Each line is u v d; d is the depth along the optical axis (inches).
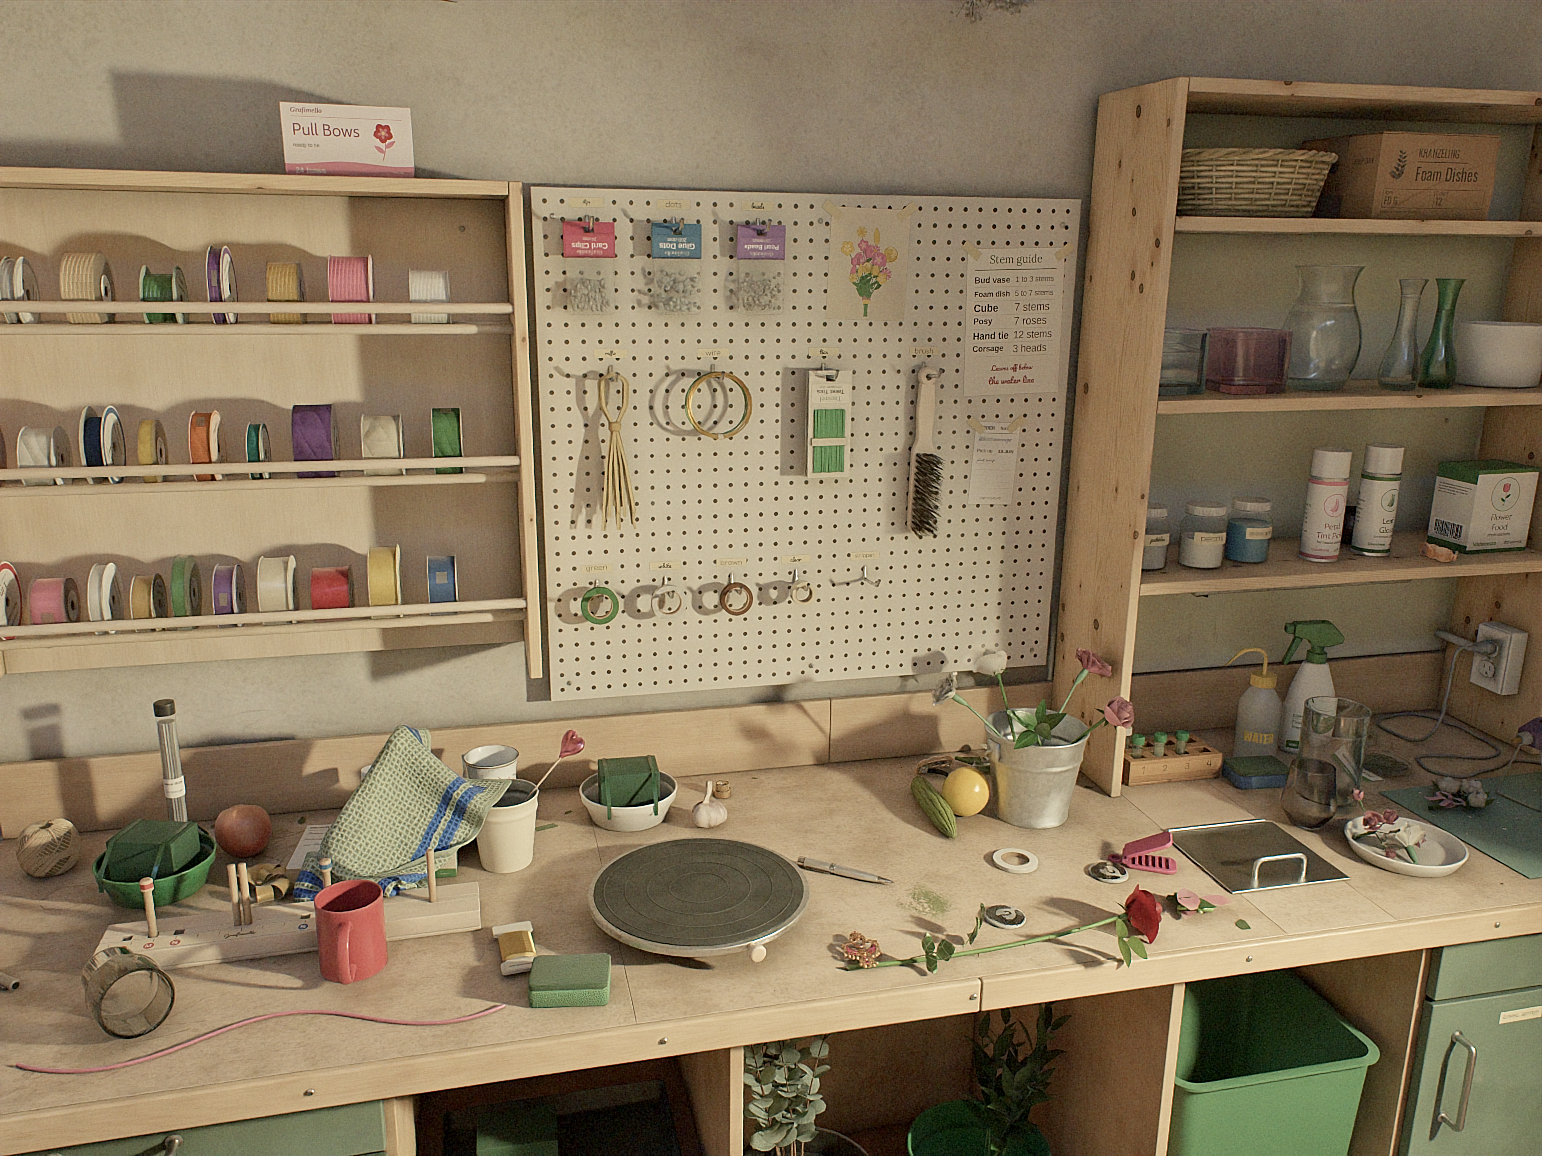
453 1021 56.12
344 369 70.75
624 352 73.61
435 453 67.56
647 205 71.74
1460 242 86.40
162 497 70.20
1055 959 61.77
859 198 74.62
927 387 77.70
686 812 77.21
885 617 82.40
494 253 71.06
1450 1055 71.92
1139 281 73.31
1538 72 85.08
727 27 71.59
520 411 66.74
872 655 82.91
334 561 73.43
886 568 81.48
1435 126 83.57
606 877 65.90
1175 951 62.60
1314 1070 70.93
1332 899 67.90
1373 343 86.85
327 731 76.73
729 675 80.76
